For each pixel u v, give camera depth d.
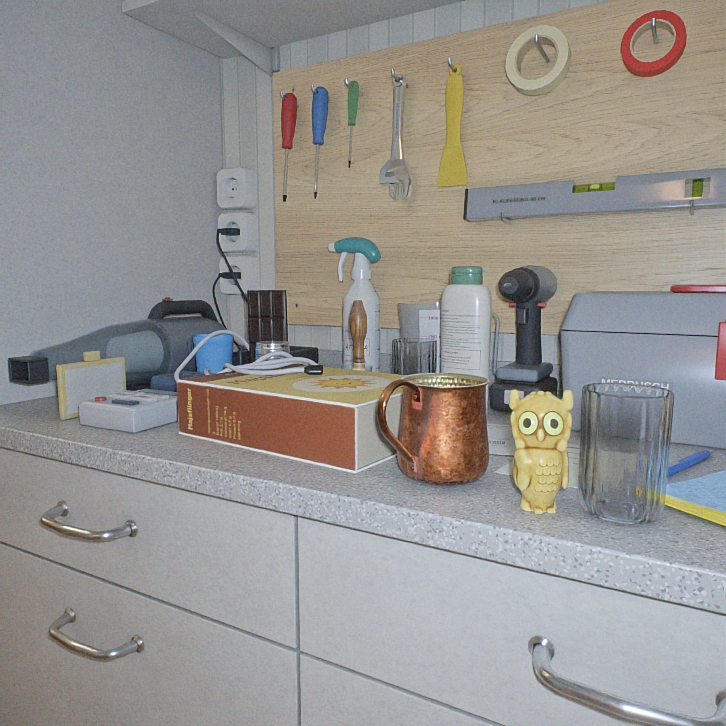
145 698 0.736
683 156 0.860
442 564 0.512
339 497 0.530
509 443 0.699
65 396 0.821
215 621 0.664
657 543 0.432
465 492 0.537
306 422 0.623
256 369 0.827
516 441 0.489
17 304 0.945
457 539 0.478
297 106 1.164
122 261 1.107
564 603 0.463
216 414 0.704
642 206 0.865
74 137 1.009
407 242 1.087
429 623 0.525
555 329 0.976
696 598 0.397
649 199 0.861
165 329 1.023
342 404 0.595
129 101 1.097
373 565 0.547
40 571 0.818
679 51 0.803
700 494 0.507
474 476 0.551
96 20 1.029
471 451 0.544
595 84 0.905
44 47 0.955
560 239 0.956
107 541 0.737
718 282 0.857
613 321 0.714
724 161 0.836
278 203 1.217
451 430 0.539
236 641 0.646
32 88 0.942
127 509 0.711
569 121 0.929
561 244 0.956
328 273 1.178
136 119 1.112
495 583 0.490
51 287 0.991
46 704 0.850
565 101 0.929
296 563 0.596
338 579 0.569
